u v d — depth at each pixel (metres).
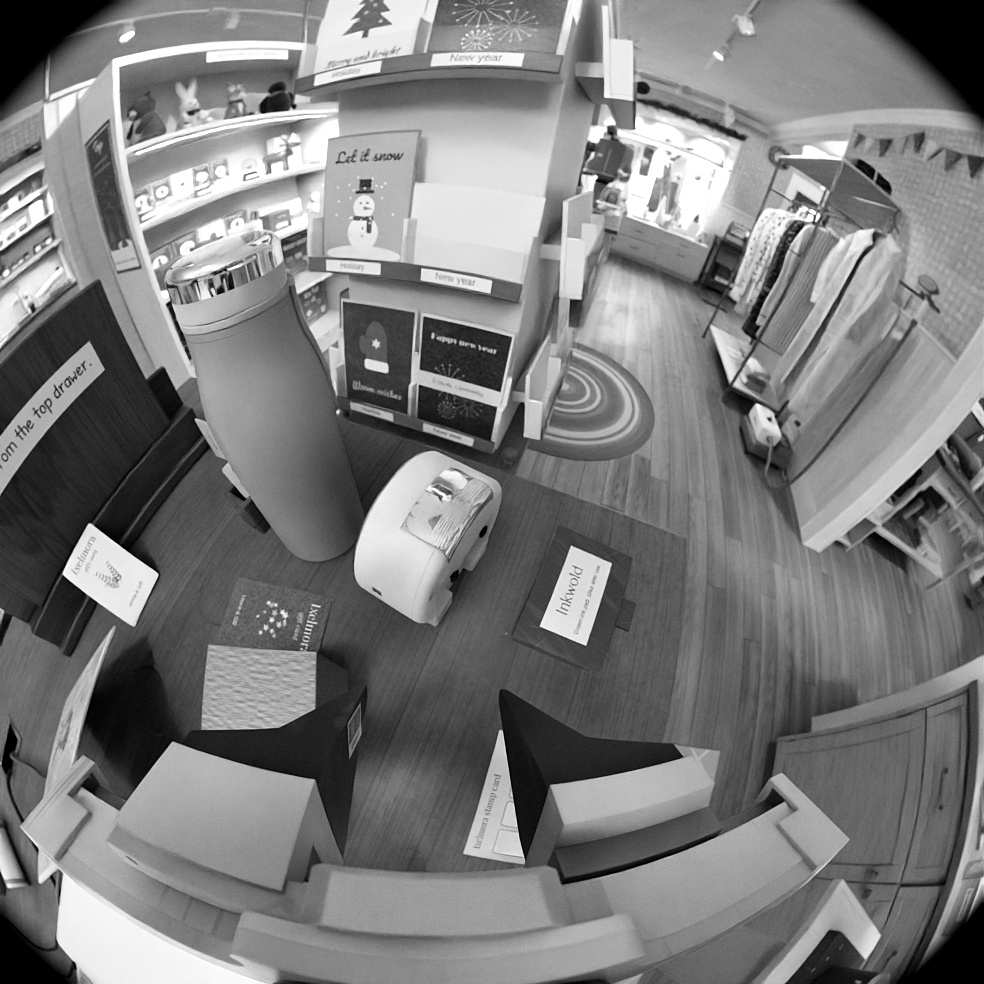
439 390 0.522
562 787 0.061
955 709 0.240
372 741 0.195
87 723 0.141
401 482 0.187
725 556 1.403
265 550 0.260
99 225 0.520
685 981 0.103
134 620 0.202
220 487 0.287
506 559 0.280
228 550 0.255
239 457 0.155
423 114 0.237
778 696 1.043
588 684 0.230
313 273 1.621
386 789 0.178
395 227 0.338
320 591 0.248
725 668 1.116
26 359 0.091
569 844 0.052
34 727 0.109
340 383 0.565
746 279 1.939
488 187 0.303
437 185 0.293
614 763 0.070
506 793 0.183
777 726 0.971
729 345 2.396
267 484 0.174
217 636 0.215
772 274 1.495
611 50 0.129
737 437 1.910
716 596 1.288
